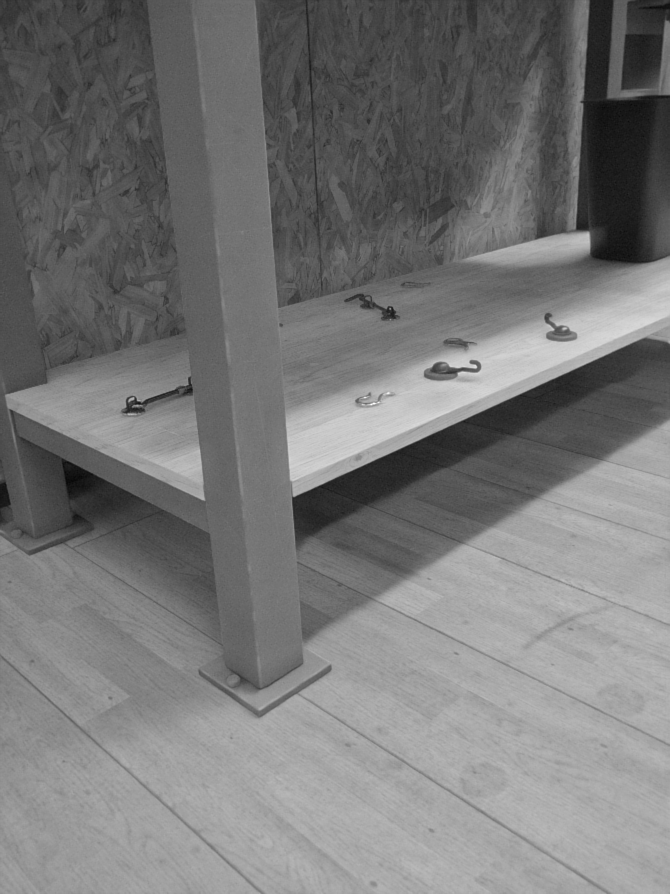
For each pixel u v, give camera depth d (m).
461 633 0.953
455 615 0.985
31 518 1.171
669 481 1.279
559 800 0.727
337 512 1.237
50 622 1.011
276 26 1.362
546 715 0.824
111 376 1.151
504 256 1.795
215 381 0.751
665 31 4.045
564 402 1.609
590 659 0.900
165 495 0.889
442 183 1.735
